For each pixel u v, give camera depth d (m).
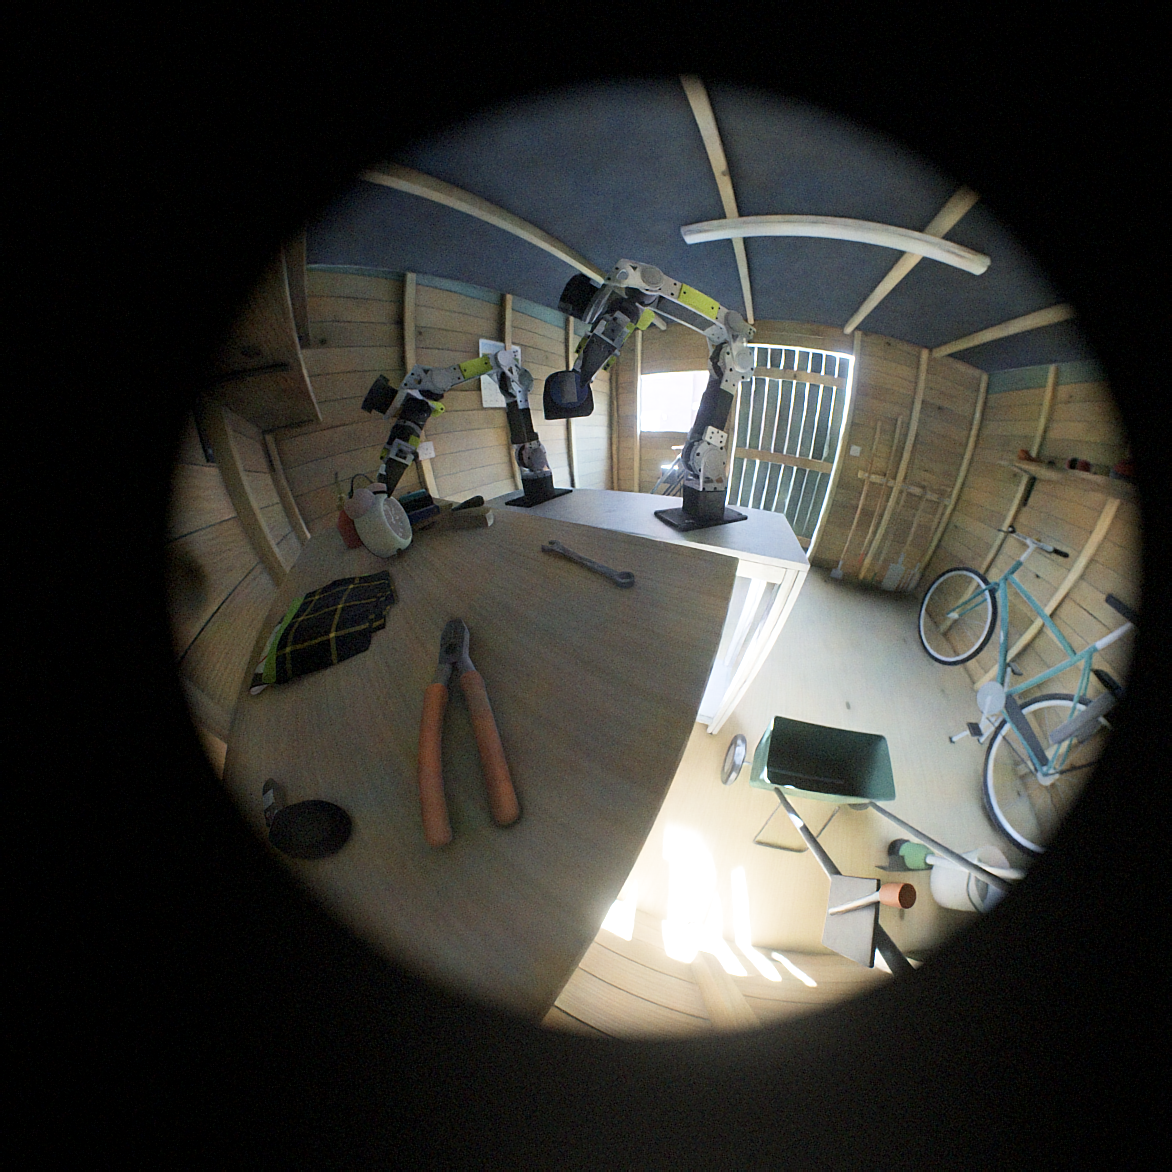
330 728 0.056
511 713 0.115
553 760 0.095
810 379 1.331
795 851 0.347
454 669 0.134
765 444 1.764
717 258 0.637
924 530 1.365
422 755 0.068
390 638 0.142
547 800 0.075
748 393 1.614
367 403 0.194
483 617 0.188
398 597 0.194
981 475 0.798
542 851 0.053
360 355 0.360
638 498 0.688
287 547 0.251
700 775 0.642
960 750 0.399
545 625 0.189
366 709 0.082
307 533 0.376
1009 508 0.572
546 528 0.389
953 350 0.542
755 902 0.233
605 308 0.277
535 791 0.078
